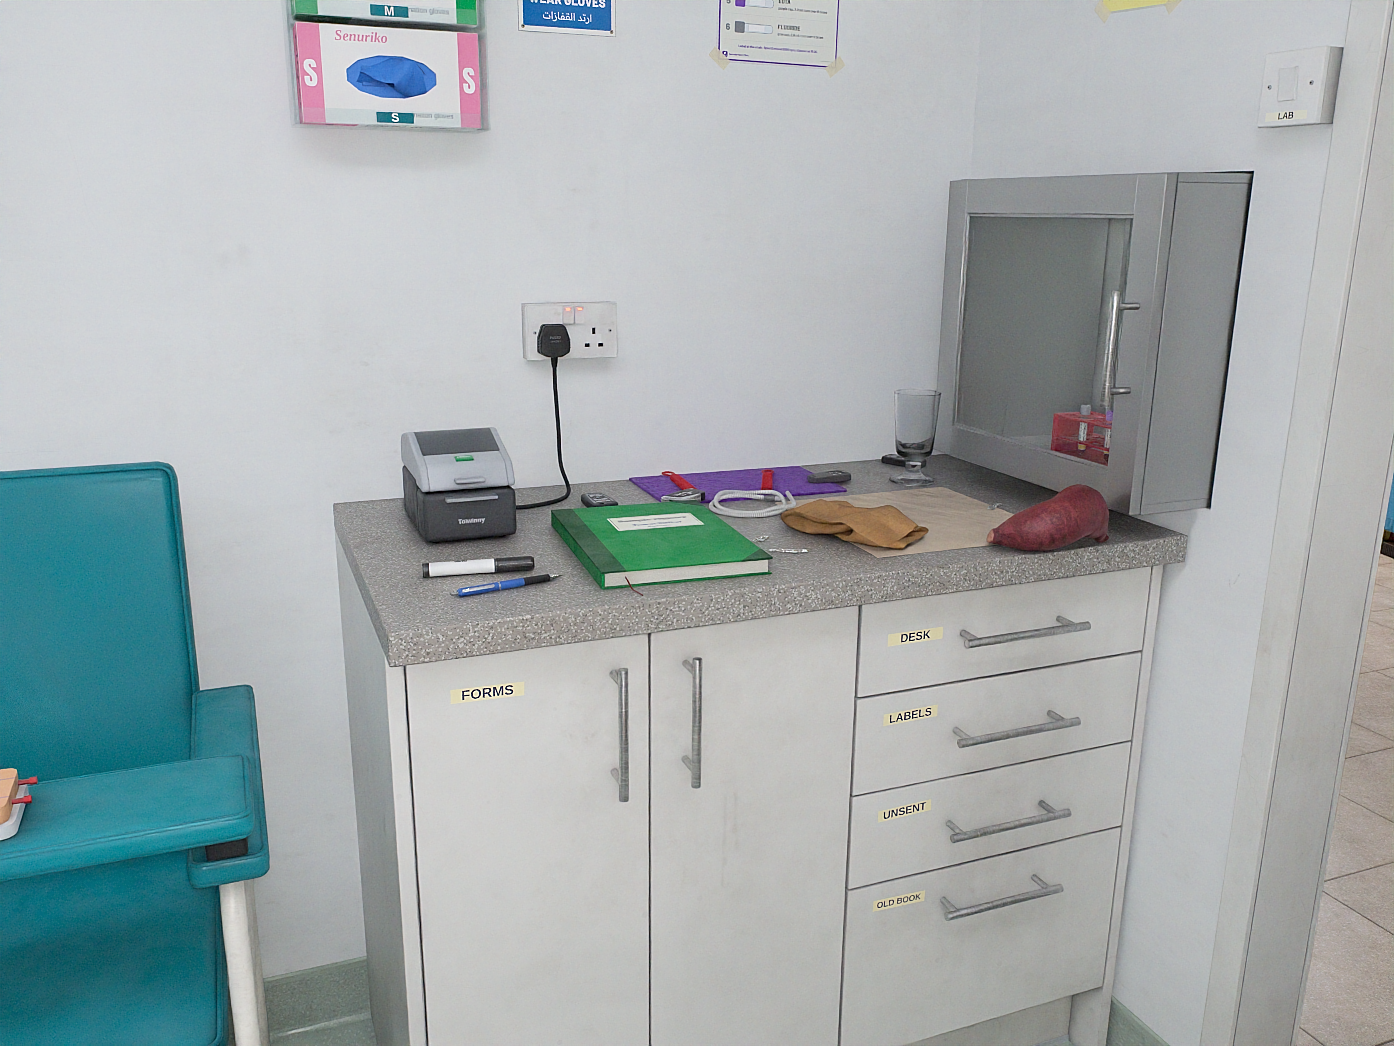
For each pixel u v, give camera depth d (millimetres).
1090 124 1750
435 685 1297
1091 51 1734
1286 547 1479
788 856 1545
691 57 1798
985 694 1606
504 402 1820
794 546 1550
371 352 1725
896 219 2002
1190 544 1641
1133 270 1505
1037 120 1860
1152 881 1774
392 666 1232
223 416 1669
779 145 1888
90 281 1564
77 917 1428
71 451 1606
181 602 1584
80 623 1539
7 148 1492
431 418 1783
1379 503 1488
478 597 1335
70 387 1586
